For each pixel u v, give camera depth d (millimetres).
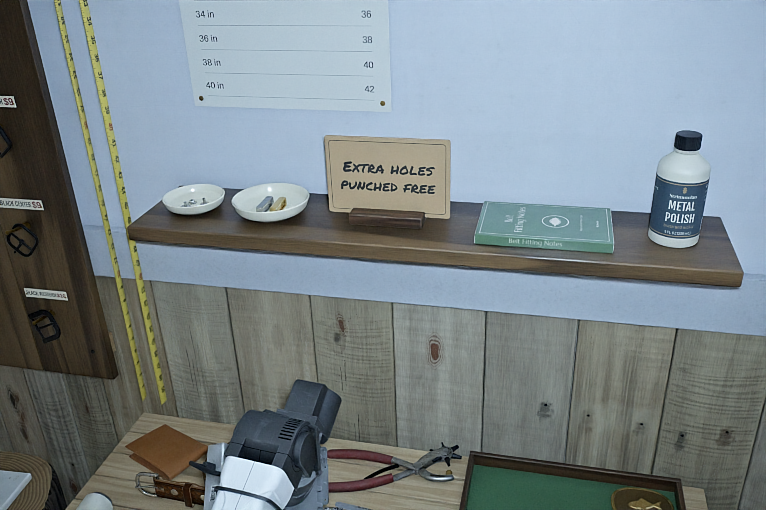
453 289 1103
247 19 1004
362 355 1226
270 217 985
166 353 1326
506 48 945
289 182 1108
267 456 743
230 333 1270
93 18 1062
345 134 1052
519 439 1228
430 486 1179
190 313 1271
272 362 1280
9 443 1551
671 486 1136
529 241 909
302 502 892
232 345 1282
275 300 1218
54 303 1284
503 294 1087
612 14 897
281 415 805
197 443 1270
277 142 1083
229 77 1049
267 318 1239
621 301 1047
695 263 861
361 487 1169
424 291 1117
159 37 1052
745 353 1060
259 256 1159
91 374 1342
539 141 990
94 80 1108
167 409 1393
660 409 1136
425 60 977
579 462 1219
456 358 1182
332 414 854
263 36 1010
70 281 1252
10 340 1352
